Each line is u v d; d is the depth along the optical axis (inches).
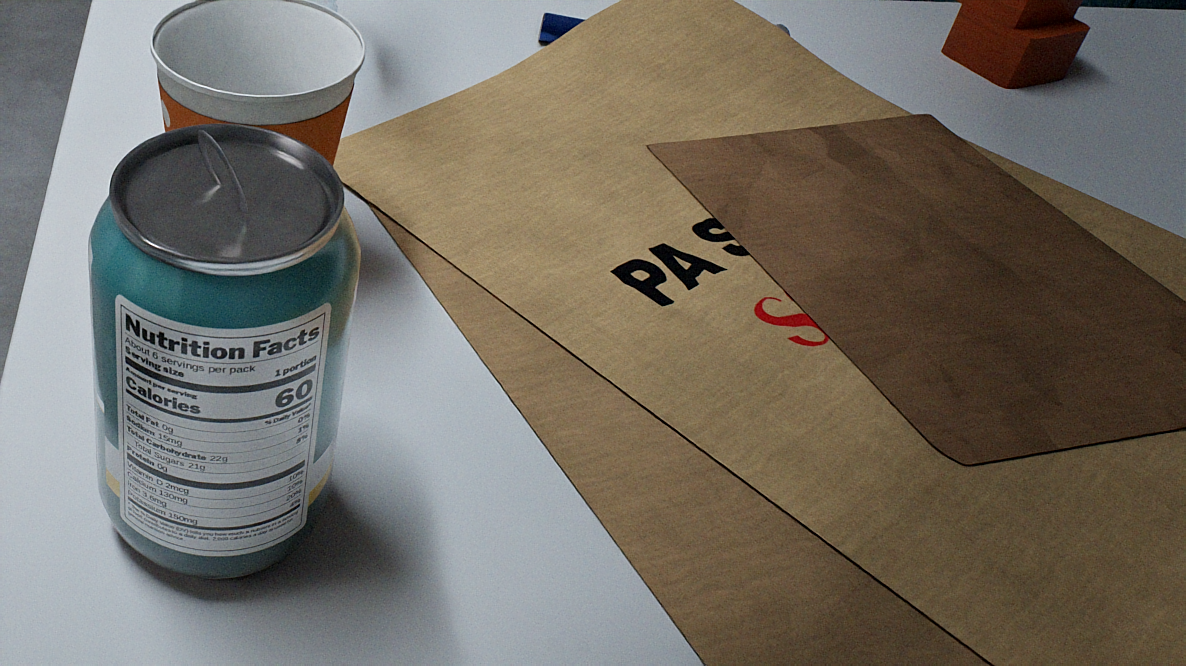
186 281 9.78
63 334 15.24
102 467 11.91
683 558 12.44
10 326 56.77
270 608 11.90
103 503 12.26
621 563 12.44
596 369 14.75
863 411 14.25
